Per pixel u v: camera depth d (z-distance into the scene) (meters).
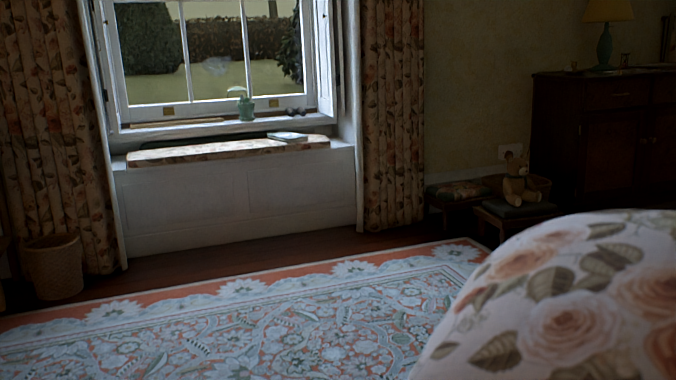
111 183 2.642
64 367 1.956
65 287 2.480
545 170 3.412
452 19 3.187
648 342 0.484
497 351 0.554
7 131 2.484
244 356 1.968
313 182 3.151
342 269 2.652
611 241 0.599
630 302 0.518
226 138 3.228
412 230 3.145
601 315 0.520
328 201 3.207
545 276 0.593
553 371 0.508
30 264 2.445
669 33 3.696
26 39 2.396
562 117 3.217
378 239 3.030
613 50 3.588
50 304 2.445
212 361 1.947
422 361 0.624
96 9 2.680
